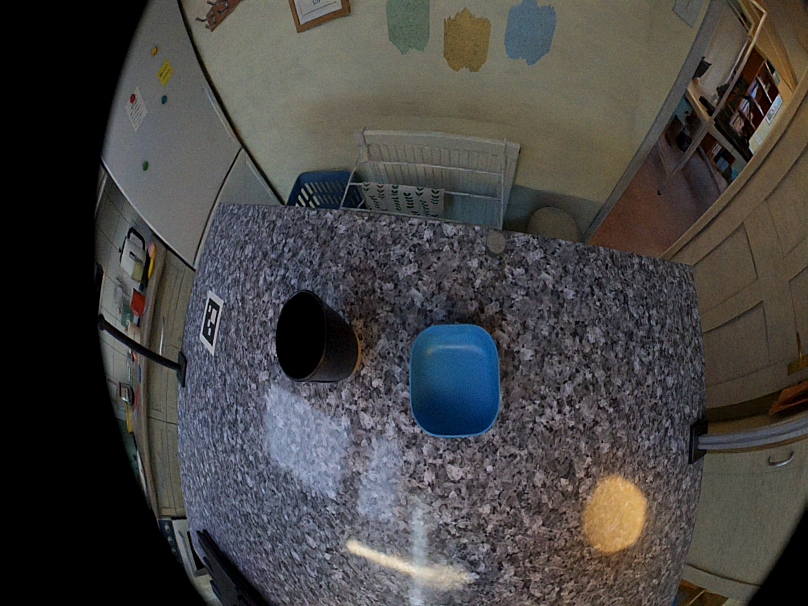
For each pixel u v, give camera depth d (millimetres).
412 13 442
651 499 190
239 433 175
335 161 888
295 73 524
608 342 288
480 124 722
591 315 302
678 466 204
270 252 301
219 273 269
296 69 513
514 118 687
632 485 205
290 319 185
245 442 173
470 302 301
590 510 198
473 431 210
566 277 322
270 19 336
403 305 293
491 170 765
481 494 211
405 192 630
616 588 128
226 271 274
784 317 267
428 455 226
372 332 276
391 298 295
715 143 1846
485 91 624
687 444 216
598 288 318
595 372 272
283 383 229
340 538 160
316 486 184
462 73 583
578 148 732
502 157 692
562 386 265
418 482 211
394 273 308
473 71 576
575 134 690
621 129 626
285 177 971
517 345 283
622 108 567
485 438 239
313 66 522
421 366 252
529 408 254
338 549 151
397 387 254
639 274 332
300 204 903
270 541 113
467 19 457
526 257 330
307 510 164
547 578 157
